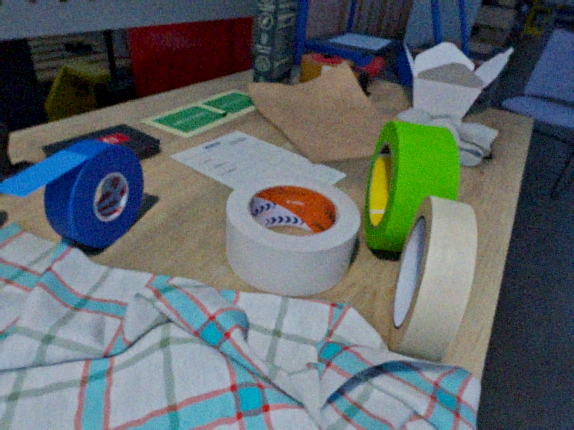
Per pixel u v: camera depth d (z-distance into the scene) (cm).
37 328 23.8
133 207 35.6
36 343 23.1
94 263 31.4
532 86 245.2
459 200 47.0
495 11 486.2
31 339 23.1
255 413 20.9
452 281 20.9
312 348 26.7
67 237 30.6
